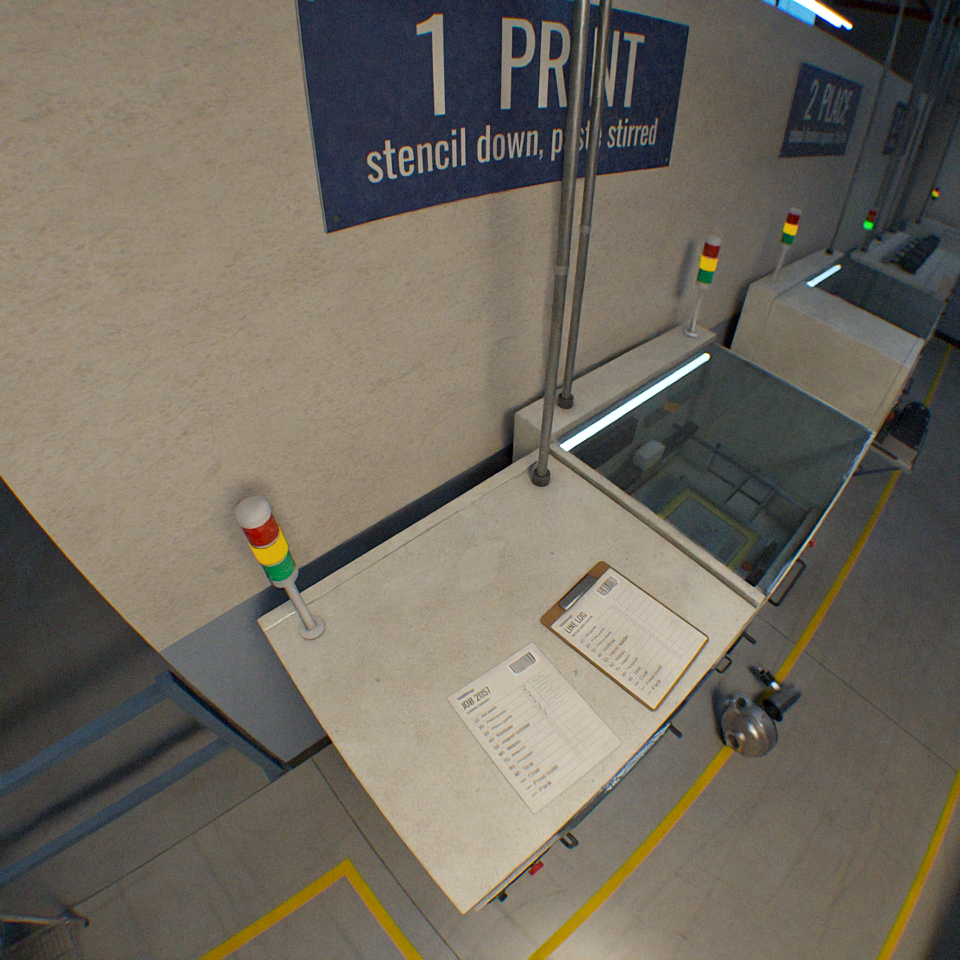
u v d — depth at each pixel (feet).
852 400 6.886
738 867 5.583
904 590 8.745
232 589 4.092
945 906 4.685
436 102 2.884
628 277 5.549
